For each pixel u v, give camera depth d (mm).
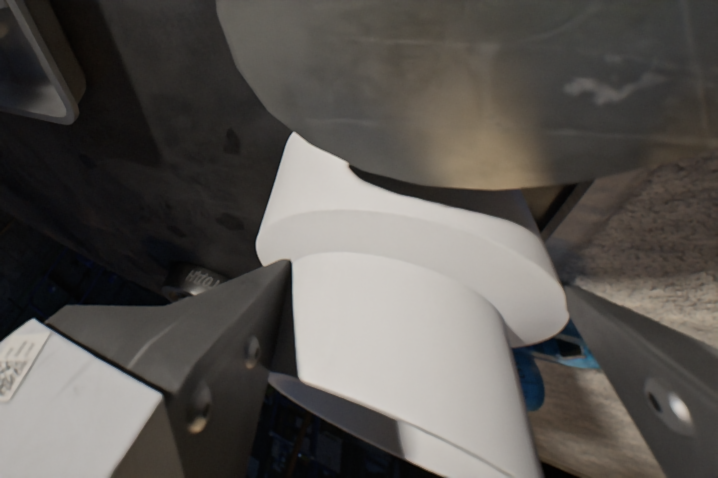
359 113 52
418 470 3262
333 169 82
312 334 62
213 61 119
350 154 58
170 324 56
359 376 51
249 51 55
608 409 131
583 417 145
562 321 58
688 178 63
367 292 62
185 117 148
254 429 55
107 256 433
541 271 54
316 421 2633
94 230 368
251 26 51
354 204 69
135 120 169
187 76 130
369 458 6925
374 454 6077
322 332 61
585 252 87
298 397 78
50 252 3725
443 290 58
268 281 73
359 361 53
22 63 183
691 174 62
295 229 81
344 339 57
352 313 60
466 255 58
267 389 5210
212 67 121
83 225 379
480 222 58
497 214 60
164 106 150
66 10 140
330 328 60
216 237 217
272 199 100
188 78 131
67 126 216
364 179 73
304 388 80
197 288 254
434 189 65
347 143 57
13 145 310
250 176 153
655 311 87
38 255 3569
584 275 93
